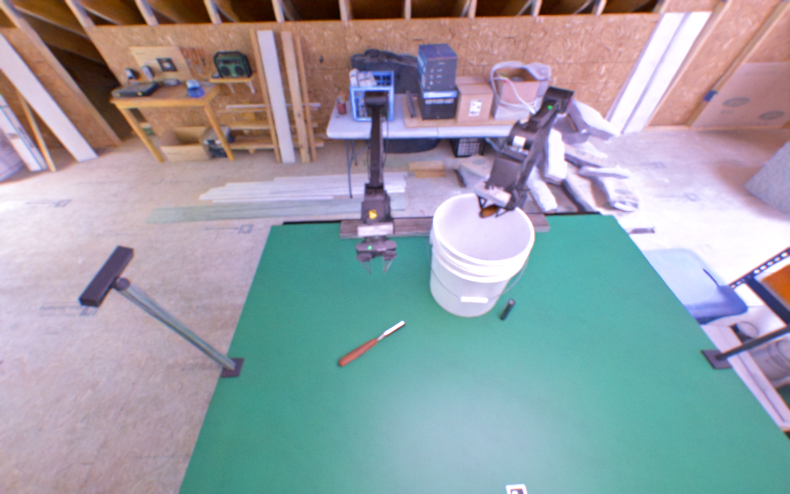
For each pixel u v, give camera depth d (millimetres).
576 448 802
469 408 871
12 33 2705
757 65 3123
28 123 3346
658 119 3644
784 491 738
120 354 1878
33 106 3003
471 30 2796
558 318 1060
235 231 2603
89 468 1488
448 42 2865
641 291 1131
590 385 909
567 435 822
